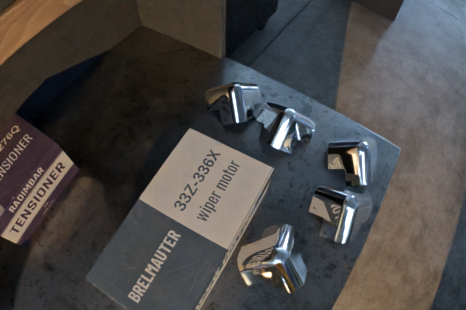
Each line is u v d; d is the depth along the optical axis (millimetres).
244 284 472
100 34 688
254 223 525
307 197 550
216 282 474
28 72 556
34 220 494
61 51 610
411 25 2264
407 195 1465
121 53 742
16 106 569
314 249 501
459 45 2190
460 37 2263
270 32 2089
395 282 1238
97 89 680
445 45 2162
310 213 534
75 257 485
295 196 551
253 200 452
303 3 2311
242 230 465
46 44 561
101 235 509
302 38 2066
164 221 434
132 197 547
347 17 2239
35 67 567
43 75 598
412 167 1550
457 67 2022
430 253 1298
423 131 1678
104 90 678
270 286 456
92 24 647
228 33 1581
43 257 481
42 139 480
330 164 574
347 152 548
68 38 607
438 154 1595
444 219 1387
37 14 249
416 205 1434
